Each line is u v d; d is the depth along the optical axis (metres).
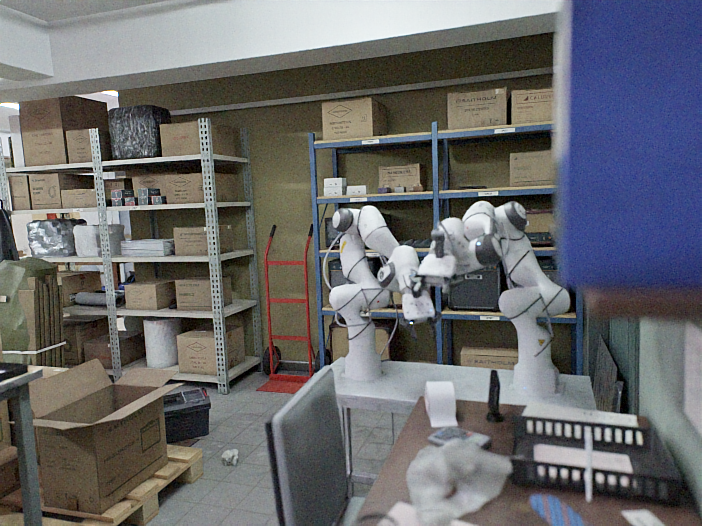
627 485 1.167
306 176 4.232
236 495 2.607
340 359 2.435
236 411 3.657
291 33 3.082
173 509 2.517
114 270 6.954
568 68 0.507
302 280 4.355
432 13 2.817
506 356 3.440
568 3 0.501
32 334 3.941
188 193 3.919
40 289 3.988
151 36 3.384
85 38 3.546
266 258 4.143
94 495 2.249
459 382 2.071
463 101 3.324
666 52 0.484
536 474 1.225
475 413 1.649
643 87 0.492
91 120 4.491
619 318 0.473
